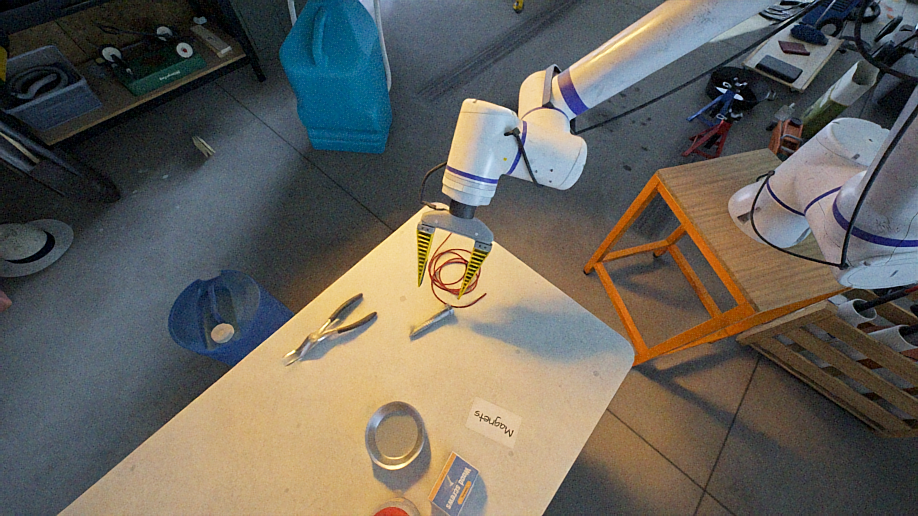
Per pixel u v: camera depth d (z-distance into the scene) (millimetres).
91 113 1826
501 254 844
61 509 1146
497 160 594
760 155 1102
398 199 1845
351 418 653
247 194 1832
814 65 2449
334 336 731
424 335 737
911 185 529
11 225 1563
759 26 2875
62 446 1236
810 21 2785
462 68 2456
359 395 674
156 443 623
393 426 639
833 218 679
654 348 1252
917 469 1277
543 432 650
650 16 536
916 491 1242
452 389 684
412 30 2690
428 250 686
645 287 1623
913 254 610
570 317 767
